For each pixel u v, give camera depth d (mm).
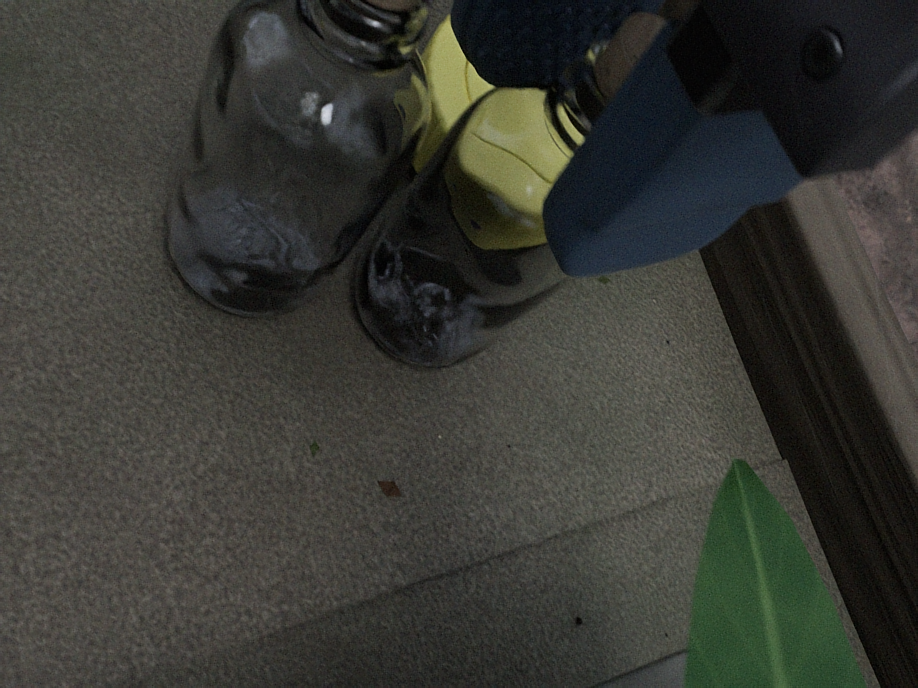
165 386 194
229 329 204
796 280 253
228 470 192
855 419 244
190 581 182
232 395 199
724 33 93
